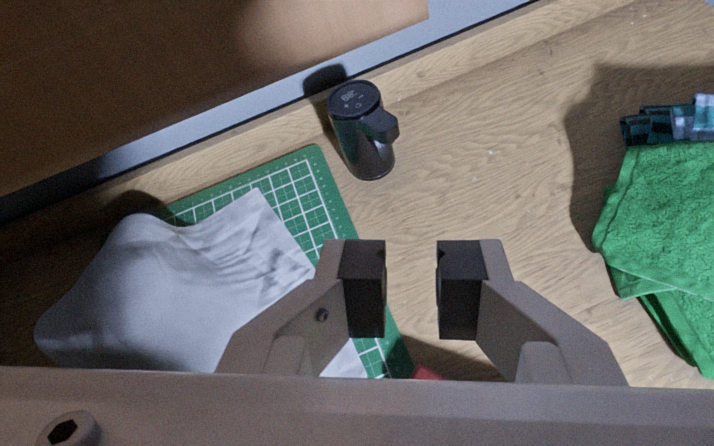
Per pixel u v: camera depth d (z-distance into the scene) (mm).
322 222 475
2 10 99
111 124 130
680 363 336
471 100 532
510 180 458
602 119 477
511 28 531
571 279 389
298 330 79
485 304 86
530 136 484
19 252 529
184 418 52
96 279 391
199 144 515
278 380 57
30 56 108
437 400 52
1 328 489
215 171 540
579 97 500
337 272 90
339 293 88
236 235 488
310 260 452
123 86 122
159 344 378
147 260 405
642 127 420
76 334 373
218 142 510
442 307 93
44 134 125
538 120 494
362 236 458
